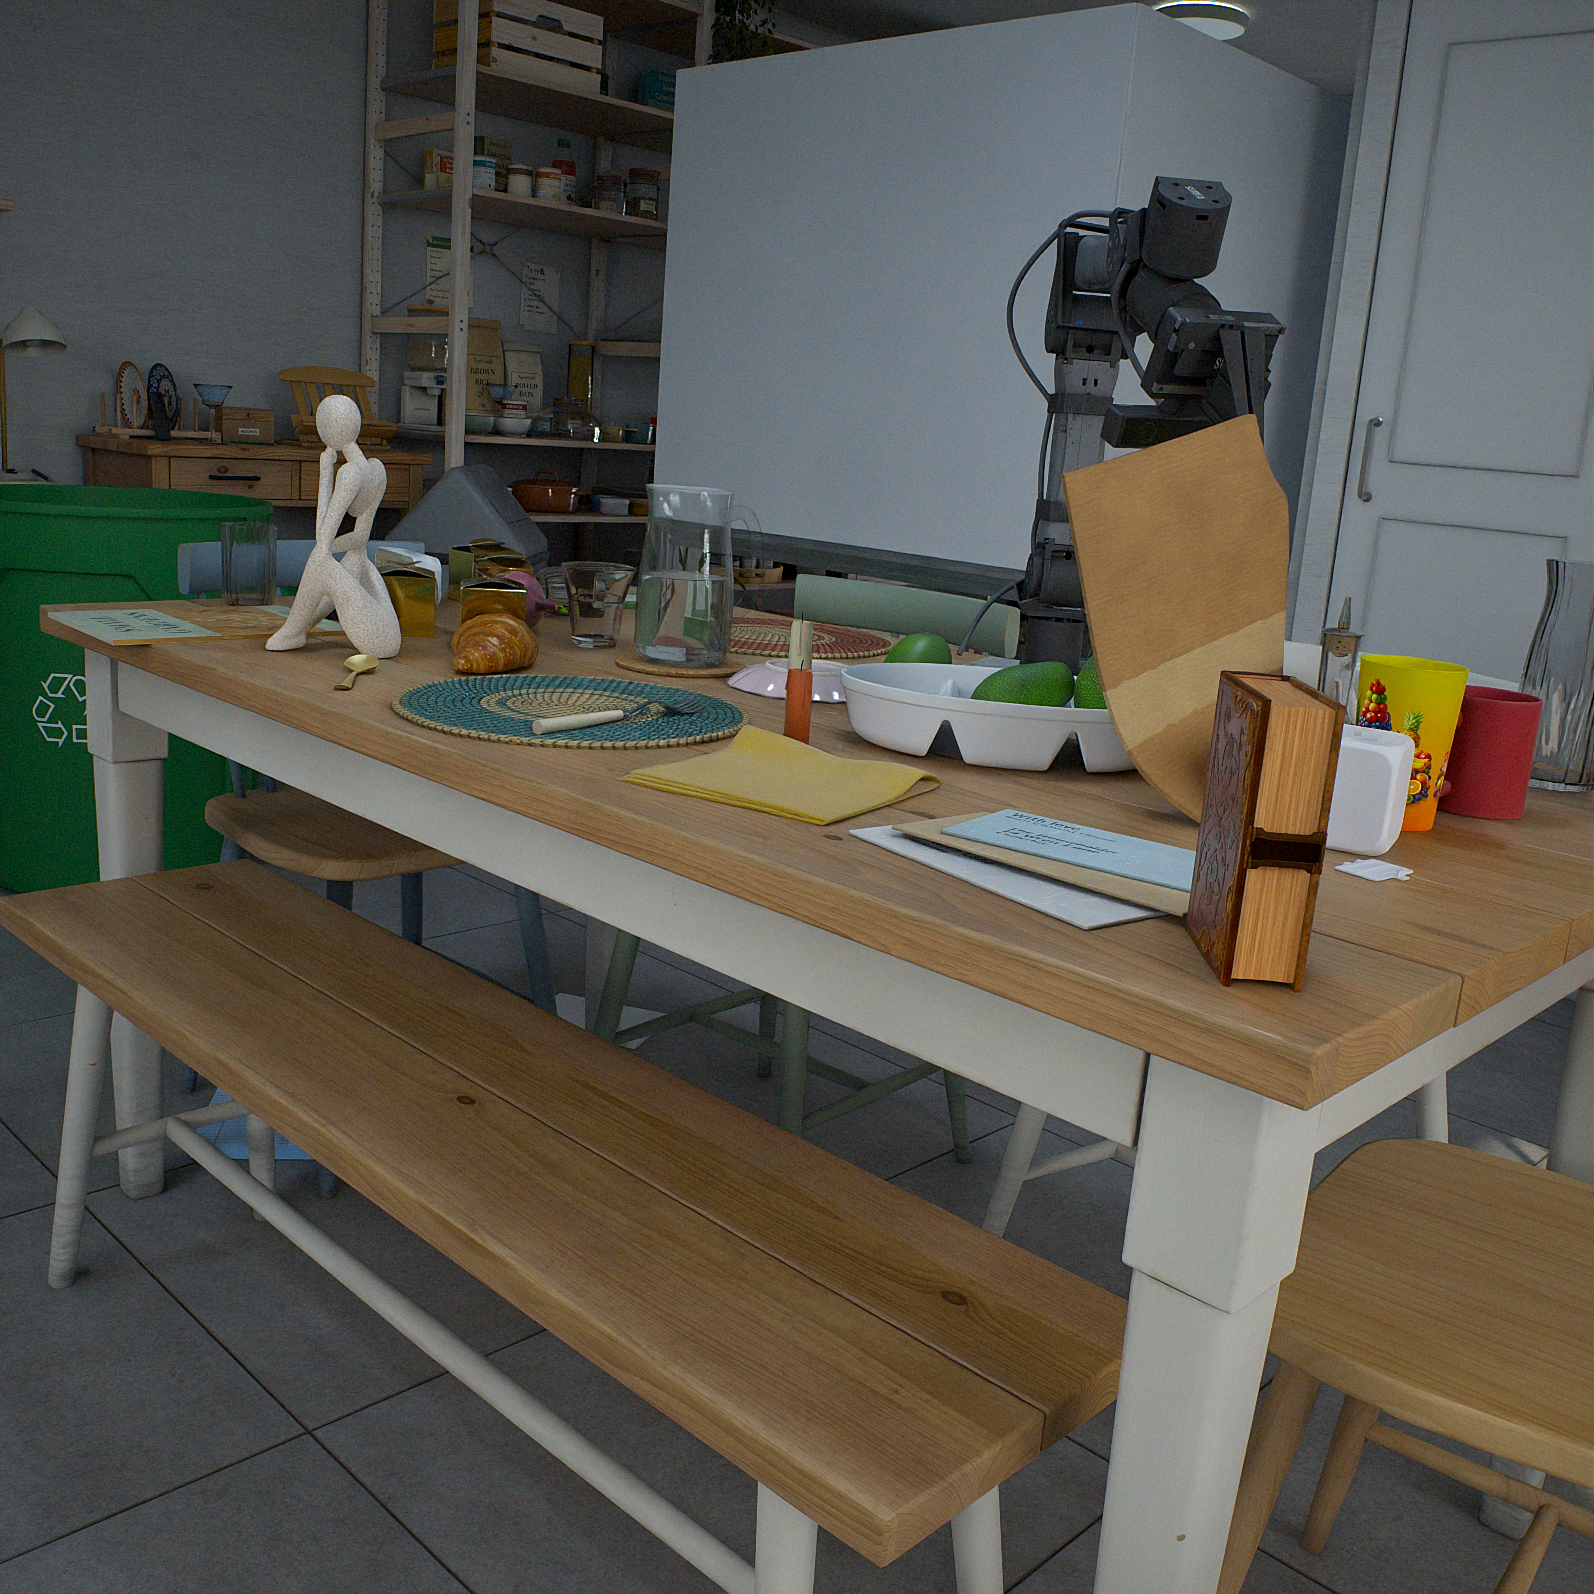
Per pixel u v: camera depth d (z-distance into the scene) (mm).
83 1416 1524
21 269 3891
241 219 4270
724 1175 1190
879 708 1307
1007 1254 1104
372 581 1620
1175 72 2971
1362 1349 1014
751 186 3584
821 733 1380
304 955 1582
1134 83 2884
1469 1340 1032
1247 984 807
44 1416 1519
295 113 4312
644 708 1403
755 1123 1283
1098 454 1619
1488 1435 954
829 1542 1437
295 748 1480
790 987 1032
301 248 4413
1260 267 3347
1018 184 3072
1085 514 1116
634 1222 1110
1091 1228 2061
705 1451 1554
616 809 1070
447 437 4331
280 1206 1606
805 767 1200
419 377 4572
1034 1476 1552
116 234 4039
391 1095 1281
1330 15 4902
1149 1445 862
